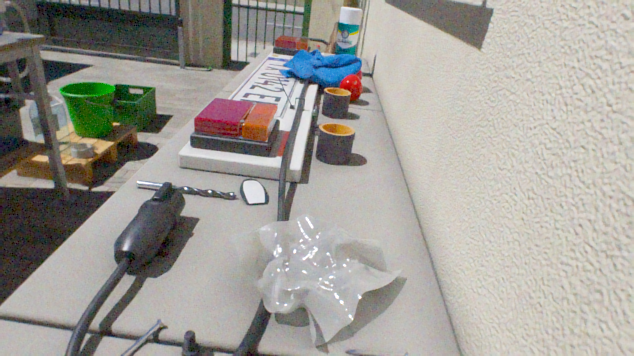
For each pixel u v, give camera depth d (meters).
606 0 0.195
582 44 0.211
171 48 4.321
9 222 1.655
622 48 0.180
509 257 0.261
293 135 0.597
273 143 0.564
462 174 0.365
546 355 0.208
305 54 1.067
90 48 4.355
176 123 2.877
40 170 1.965
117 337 0.294
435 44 0.516
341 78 0.949
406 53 0.704
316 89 0.886
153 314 0.307
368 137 0.715
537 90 0.252
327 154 0.586
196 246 0.387
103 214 0.415
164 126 2.801
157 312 0.310
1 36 1.424
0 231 1.596
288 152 0.535
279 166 0.517
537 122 0.248
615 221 0.172
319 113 0.805
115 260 0.333
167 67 4.304
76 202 1.847
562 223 0.210
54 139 1.682
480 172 0.325
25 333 0.277
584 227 0.192
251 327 0.298
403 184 0.562
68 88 2.204
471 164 0.347
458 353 0.308
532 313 0.226
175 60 4.368
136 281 0.336
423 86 0.552
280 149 0.563
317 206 0.482
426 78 0.541
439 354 0.305
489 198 0.303
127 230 0.341
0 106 2.158
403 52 0.734
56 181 1.765
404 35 0.745
